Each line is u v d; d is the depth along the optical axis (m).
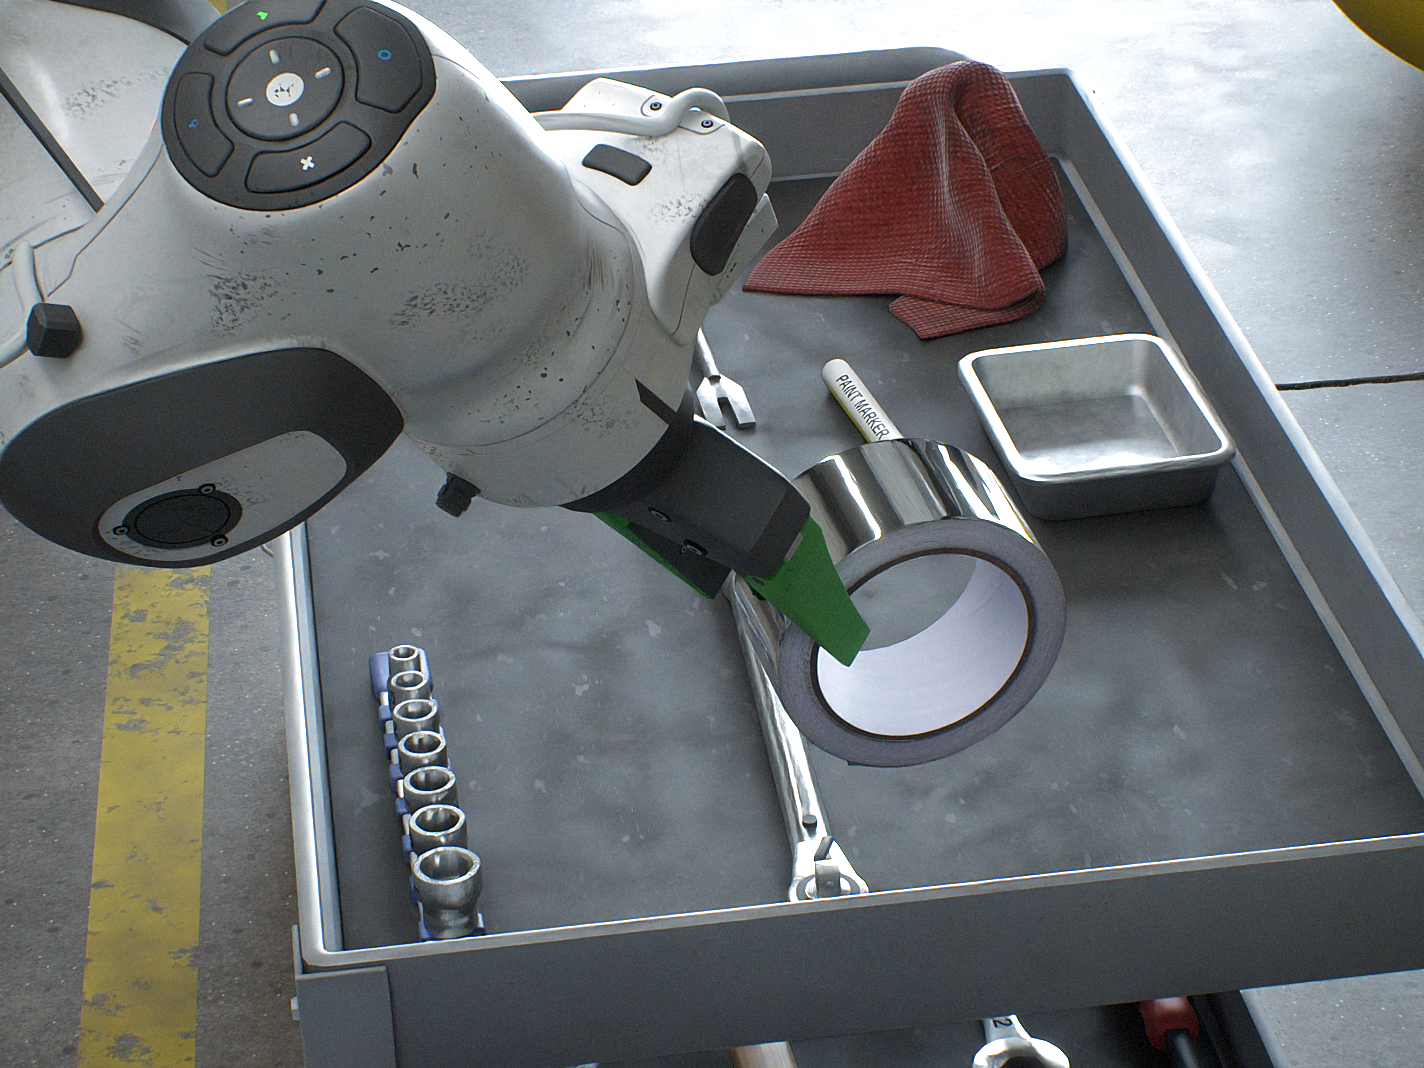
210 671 3.288
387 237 0.929
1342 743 1.542
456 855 1.430
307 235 0.921
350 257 0.931
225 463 0.966
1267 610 1.641
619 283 1.017
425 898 1.415
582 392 1.015
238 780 3.128
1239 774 1.524
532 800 1.524
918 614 1.647
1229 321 1.788
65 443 0.962
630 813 1.513
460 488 1.056
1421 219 4.058
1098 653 1.613
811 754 1.548
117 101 1.001
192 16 1.036
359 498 1.761
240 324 0.949
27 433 0.965
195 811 3.087
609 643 1.634
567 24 4.666
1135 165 1.960
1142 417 1.803
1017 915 1.378
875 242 1.977
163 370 0.955
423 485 1.771
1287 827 1.488
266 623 3.360
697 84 2.130
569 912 1.452
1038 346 1.815
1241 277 3.942
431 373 0.980
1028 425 1.799
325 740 1.571
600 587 1.678
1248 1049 1.877
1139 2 4.669
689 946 1.363
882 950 1.377
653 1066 1.922
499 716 1.583
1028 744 1.549
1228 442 1.719
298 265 0.931
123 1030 2.821
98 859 3.029
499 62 4.559
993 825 1.496
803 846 1.459
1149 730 1.556
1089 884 1.376
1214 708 1.570
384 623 1.656
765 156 1.067
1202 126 4.309
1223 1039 1.928
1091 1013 1.950
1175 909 1.388
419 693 1.538
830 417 1.820
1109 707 1.573
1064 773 1.529
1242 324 3.842
